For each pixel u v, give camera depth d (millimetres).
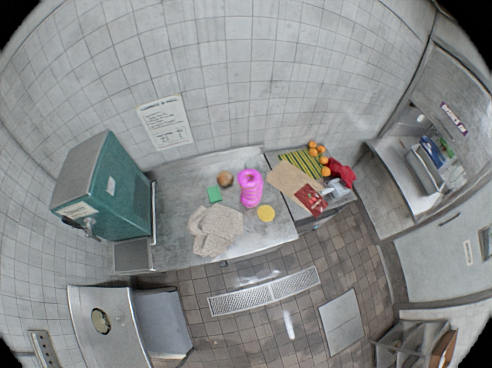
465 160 281
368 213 1527
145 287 1279
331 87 660
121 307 559
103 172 447
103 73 334
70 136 460
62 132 414
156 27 279
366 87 655
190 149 855
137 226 635
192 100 601
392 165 956
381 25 250
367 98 737
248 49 449
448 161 1113
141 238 734
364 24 286
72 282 534
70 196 341
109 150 496
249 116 761
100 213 450
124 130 598
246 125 811
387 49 376
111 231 599
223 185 886
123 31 236
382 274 1260
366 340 884
